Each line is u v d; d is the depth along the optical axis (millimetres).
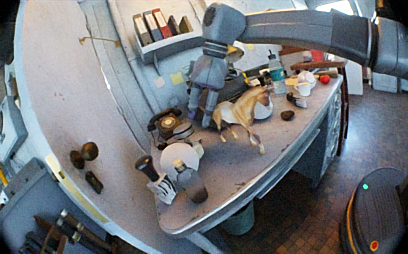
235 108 280
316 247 345
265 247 520
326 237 354
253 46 1164
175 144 303
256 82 793
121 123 726
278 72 510
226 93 584
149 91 838
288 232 532
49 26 132
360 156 570
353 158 615
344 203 432
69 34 280
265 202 812
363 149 584
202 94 554
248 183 229
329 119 453
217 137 452
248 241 604
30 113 105
